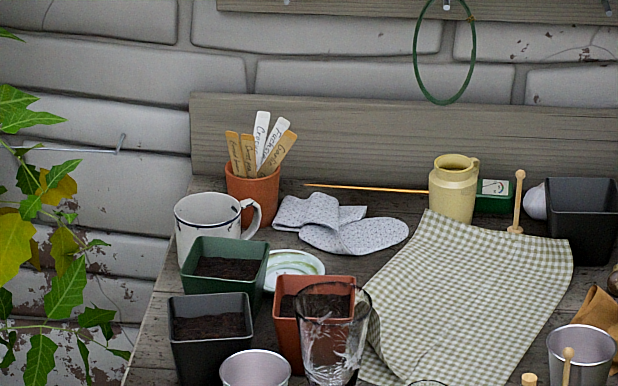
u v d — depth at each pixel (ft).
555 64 6.604
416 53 6.606
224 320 5.510
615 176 6.673
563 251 6.106
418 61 6.660
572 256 6.157
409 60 6.662
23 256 6.011
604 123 6.552
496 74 6.617
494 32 6.525
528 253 6.225
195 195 6.191
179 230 6.048
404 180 6.785
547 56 6.536
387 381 5.504
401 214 6.565
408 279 6.066
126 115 6.885
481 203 6.544
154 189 7.065
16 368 7.675
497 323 5.829
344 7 6.443
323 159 6.772
